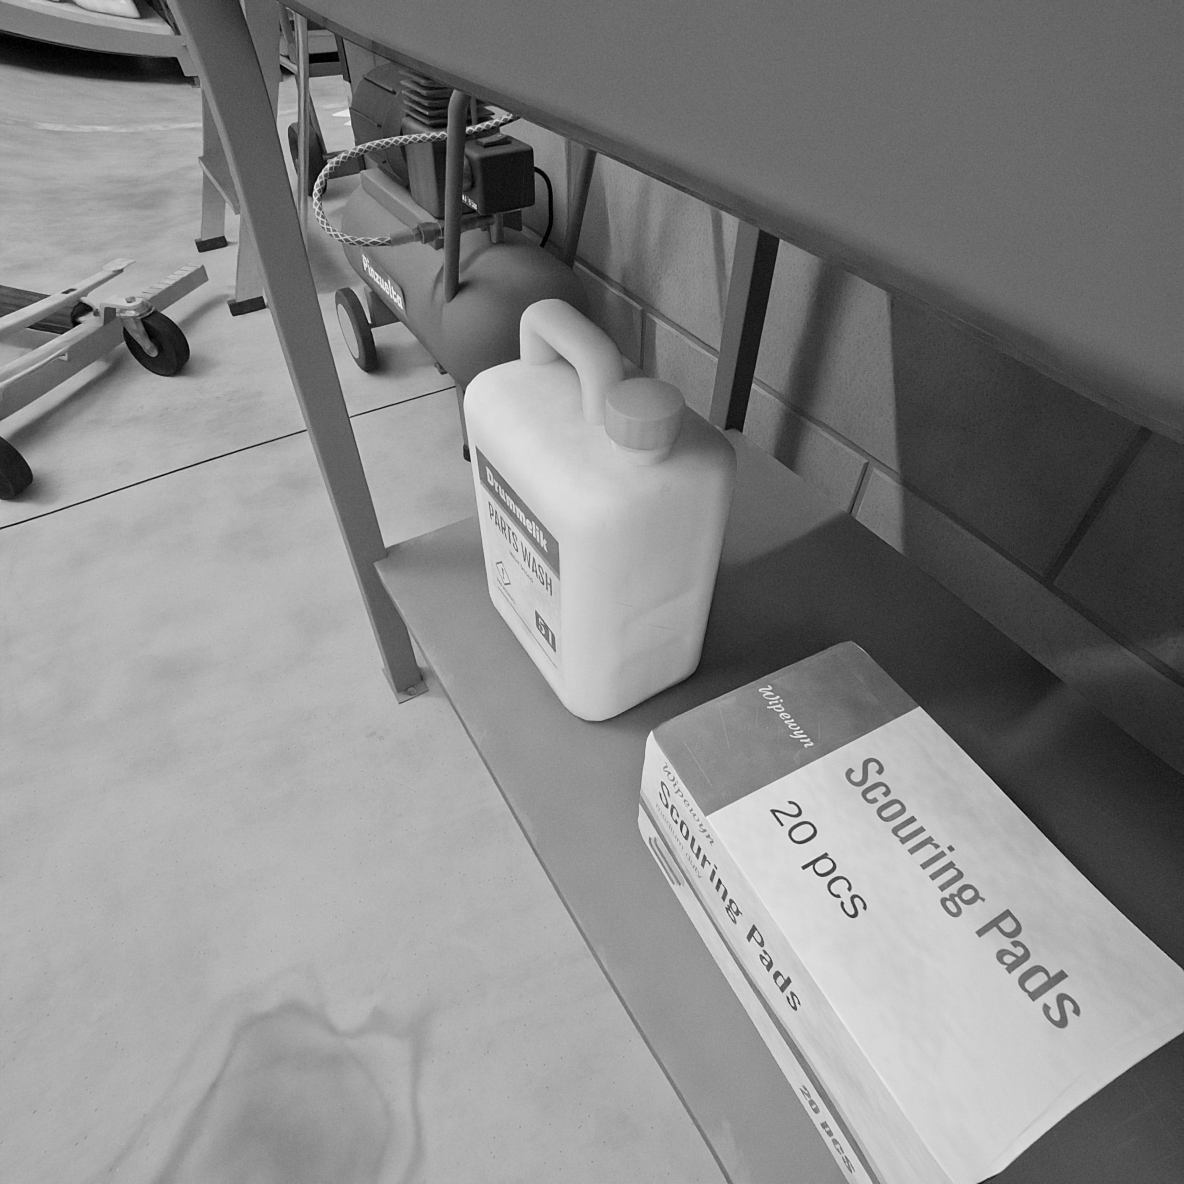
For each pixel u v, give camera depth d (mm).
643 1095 580
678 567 485
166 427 1246
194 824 740
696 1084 409
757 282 743
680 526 456
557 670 563
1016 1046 313
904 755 416
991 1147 291
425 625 651
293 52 1918
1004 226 60
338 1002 626
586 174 893
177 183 2203
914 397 729
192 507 1095
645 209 986
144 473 1154
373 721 830
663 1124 565
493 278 942
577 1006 628
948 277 66
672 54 85
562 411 474
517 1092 581
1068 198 55
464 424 1138
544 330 469
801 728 428
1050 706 593
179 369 1366
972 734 575
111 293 1639
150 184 2195
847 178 71
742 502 775
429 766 791
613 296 1137
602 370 443
